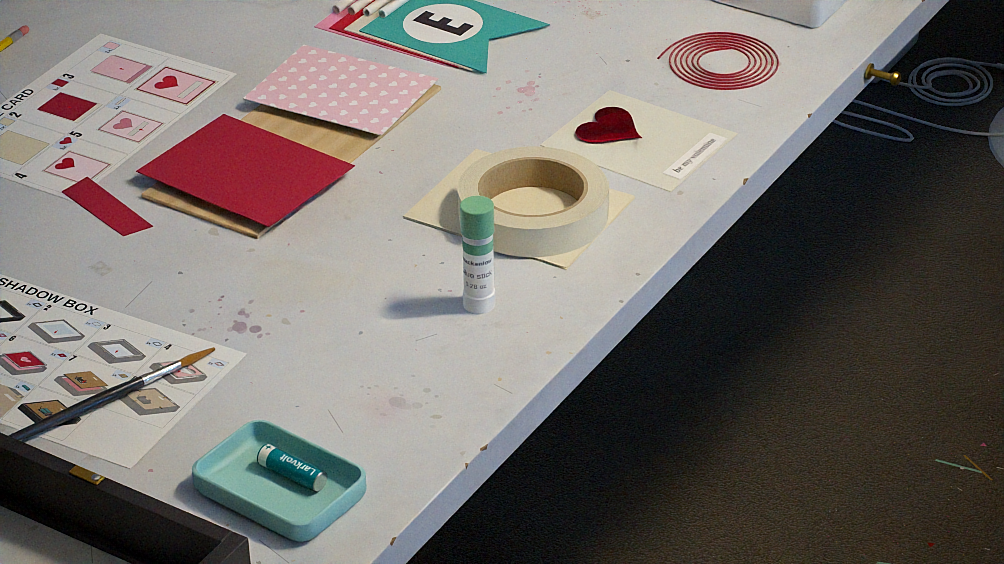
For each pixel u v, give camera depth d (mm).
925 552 2721
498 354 1701
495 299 1754
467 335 1720
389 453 1615
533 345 1709
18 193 1876
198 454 1617
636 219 1835
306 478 1572
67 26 2087
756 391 2961
